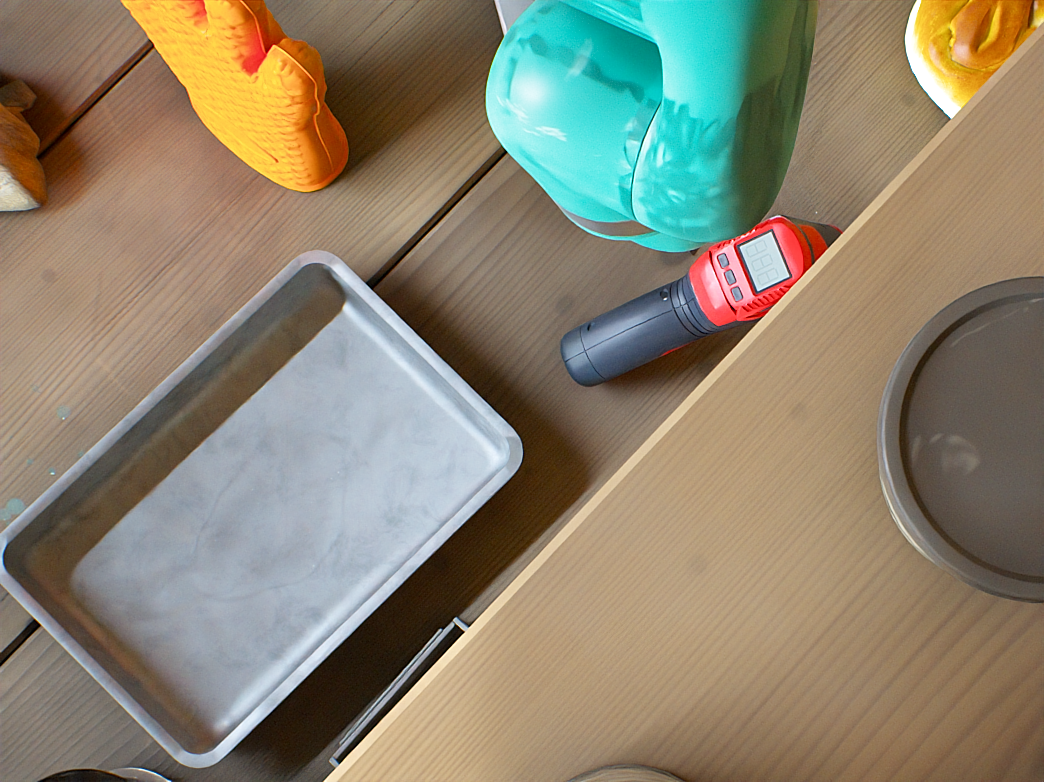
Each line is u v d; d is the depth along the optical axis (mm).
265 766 1081
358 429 1104
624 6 716
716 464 612
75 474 1061
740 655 605
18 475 1093
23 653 1081
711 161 752
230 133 1090
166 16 950
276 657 1085
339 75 1133
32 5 1128
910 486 552
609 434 1115
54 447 1097
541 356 1119
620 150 774
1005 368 560
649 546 608
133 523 1090
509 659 601
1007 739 606
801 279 624
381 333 1108
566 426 1115
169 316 1110
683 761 600
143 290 1111
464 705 598
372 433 1104
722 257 1039
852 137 1146
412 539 1097
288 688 1053
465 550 1102
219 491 1095
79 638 1057
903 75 1153
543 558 606
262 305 1079
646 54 775
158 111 1124
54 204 1114
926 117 1150
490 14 1143
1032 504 555
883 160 1145
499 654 601
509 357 1118
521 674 600
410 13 1140
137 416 1067
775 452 614
